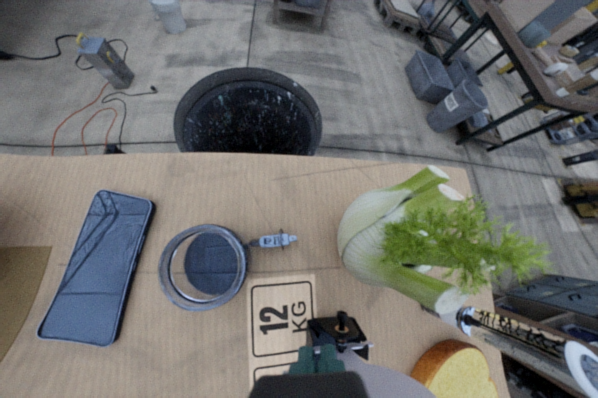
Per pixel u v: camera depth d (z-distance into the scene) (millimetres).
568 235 1791
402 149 1432
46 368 109
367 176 212
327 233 185
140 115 1056
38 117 907
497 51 2863
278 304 159
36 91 943
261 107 737
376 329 170
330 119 1349
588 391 73
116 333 120
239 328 147
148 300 137
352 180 206
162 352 129
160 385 122
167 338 133
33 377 107
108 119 1003
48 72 989
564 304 923
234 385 134
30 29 1040
